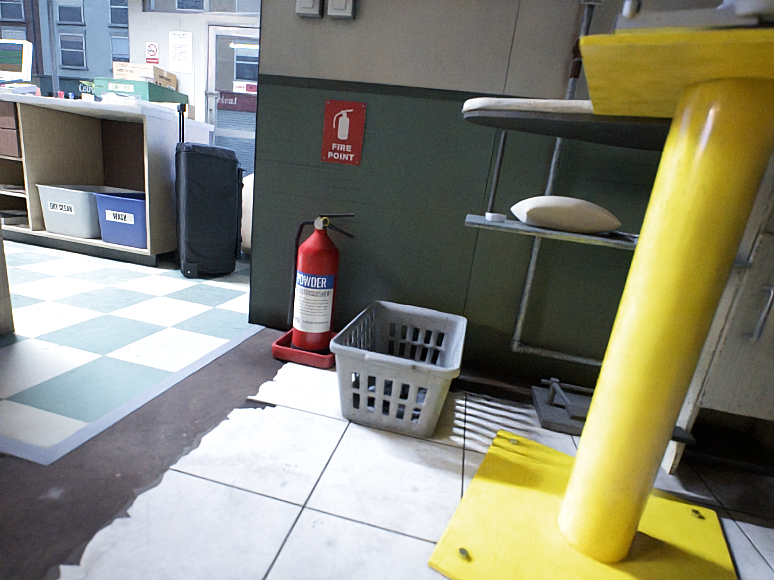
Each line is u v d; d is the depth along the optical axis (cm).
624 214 136.3
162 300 190.5
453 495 91.5
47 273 207.3
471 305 154.6
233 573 67.3
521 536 80.9
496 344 156.2
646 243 67.4
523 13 128.6
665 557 79.9
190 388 120.6
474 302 154.1
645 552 80.6
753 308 89.2
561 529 83.0
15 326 144.6
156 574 65.3
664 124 84.5
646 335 67.1
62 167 265.4
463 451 108.0
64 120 261.1
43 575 63.3
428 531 80.9
